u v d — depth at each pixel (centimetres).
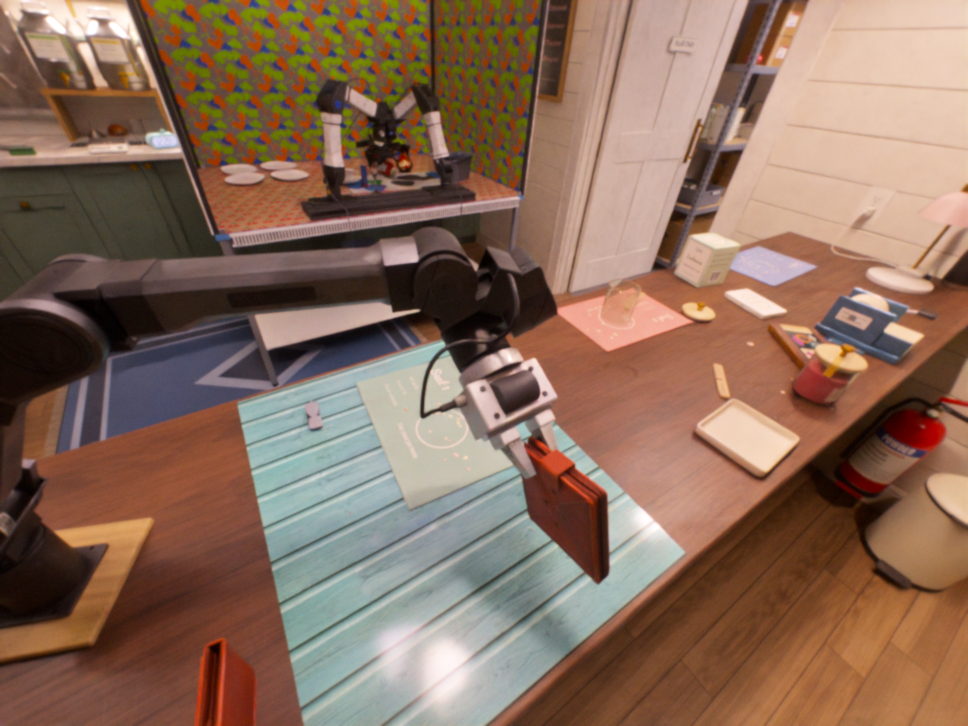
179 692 39.7
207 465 60.3
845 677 120.2
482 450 64.7
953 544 128.5
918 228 134.4
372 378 77.2
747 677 118.6
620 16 204.0
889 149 134.8
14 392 27.3
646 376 83.3
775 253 142.7
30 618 42.7
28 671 40.4
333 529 53.2
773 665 121.4
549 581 49.5
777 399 79.7
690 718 110.5
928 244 133.6
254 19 205.4
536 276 35.7
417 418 69.5
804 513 163.5
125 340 29.3
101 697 39.1
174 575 48.0
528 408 36.3
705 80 254.7
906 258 138.8
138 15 114.3
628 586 49.6
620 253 308.4
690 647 123.7
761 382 83.8
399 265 31.1
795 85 149.0
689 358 89.2
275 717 38.5
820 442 71.1
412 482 59.2
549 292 36.8
